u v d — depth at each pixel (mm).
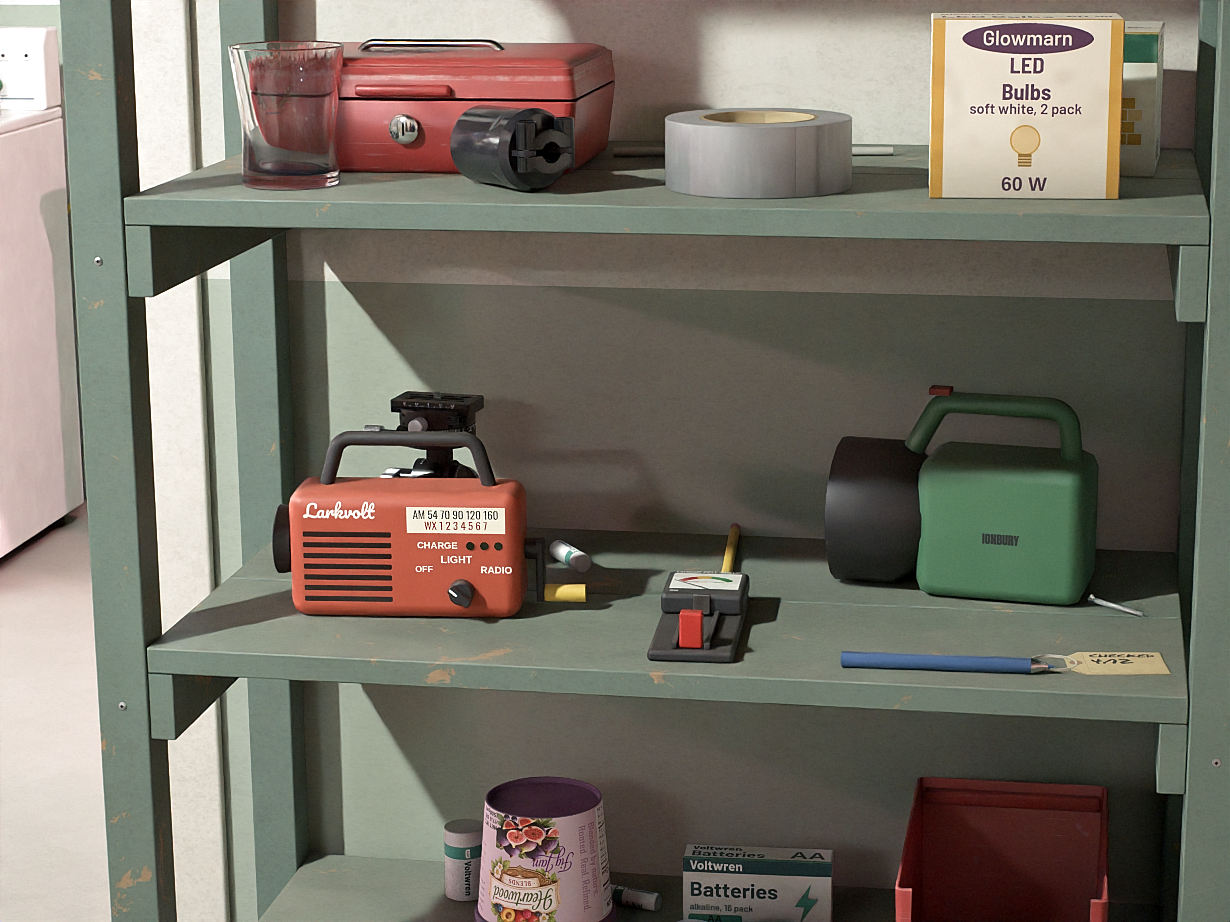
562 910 2074
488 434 2193
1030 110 1741
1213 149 1679
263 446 2179
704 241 2123
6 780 4266
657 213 1738
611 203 1751
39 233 5583
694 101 2098
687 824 2242
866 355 2121
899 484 1968
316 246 2181
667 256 2131
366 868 2263
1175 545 2112
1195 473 2047
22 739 4459
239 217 1789
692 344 2144
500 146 1785
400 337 2187
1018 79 1737
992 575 1958
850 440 2008
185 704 1908
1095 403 2097
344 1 2129
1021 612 1943
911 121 2071
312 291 2191
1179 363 2078
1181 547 2063
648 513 2184
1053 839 2102
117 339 1825
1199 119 1985
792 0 2066
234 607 1972
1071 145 1744
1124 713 1760
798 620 1928
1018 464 1945
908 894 1888
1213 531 1720
